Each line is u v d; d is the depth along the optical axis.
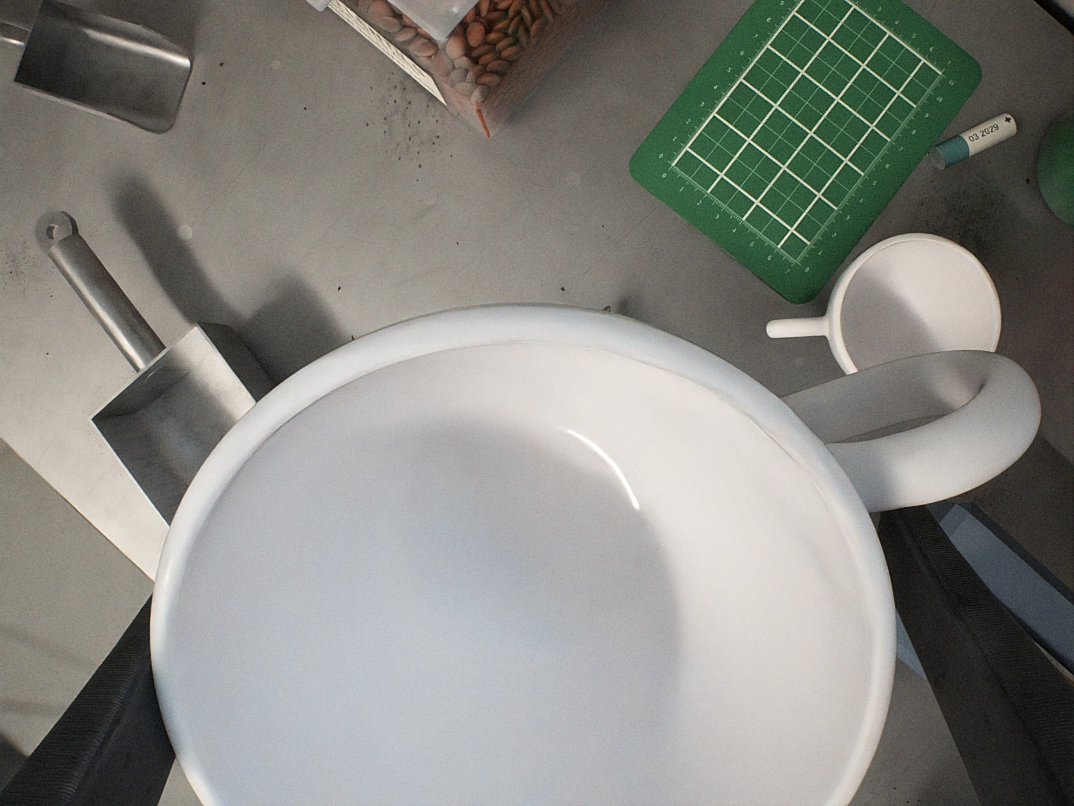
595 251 0.457
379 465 0.130
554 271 0.459
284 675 0.113
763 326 0.452
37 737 1.456
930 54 0.437
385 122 0.463
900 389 0.110
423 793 0.118
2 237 0.482
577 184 0.457
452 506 0.141
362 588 0.132
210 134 0.470
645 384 0.114
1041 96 0.436
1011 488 0.446
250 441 0.082
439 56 0.387
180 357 0.443
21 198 0.480
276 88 0.467
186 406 0.476
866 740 0.088
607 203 0.456
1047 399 0.442
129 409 0.457
